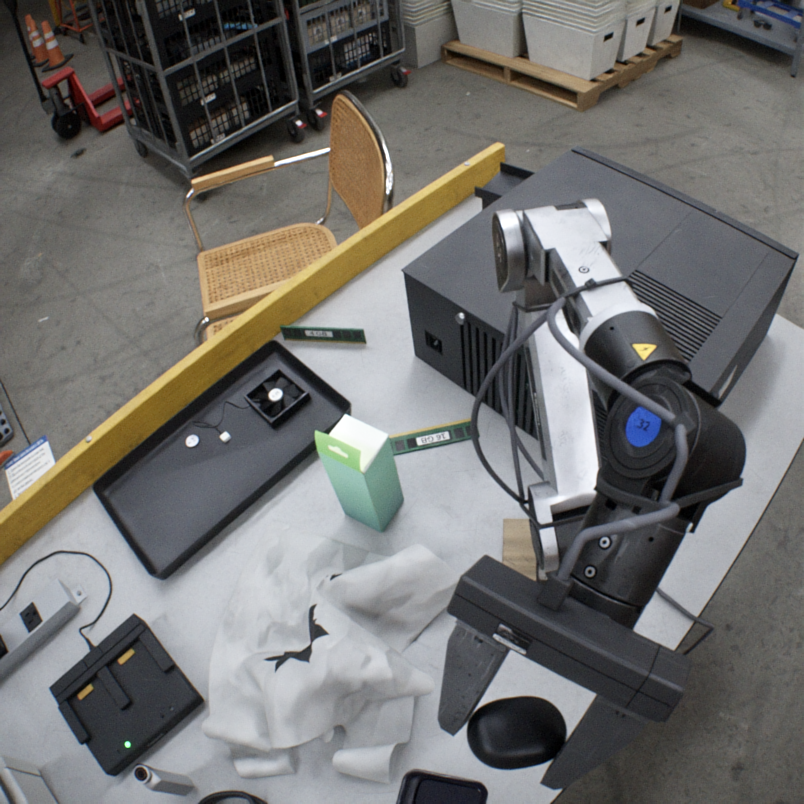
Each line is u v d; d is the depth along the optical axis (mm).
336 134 1691
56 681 574
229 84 2688
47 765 525
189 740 577
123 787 525
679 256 823
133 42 2400
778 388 883
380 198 1391
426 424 868
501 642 292
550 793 546
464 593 298
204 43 2441
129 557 732
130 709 571
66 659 626
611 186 929
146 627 651
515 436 633
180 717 581
